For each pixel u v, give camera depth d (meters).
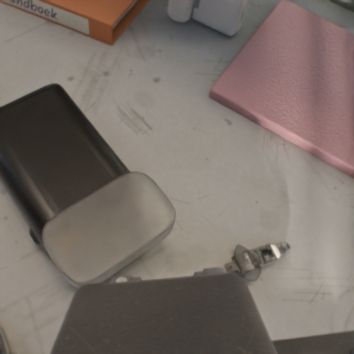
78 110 0.241
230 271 0.227
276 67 0.320
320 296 0.243
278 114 0.296
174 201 0.261
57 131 0.229
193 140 0.286
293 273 0.248
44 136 0.226
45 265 0.230
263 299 0.237
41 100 0.238
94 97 0.293
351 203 0.278
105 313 0.060
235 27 0.329
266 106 0.298
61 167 0.218
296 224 0.265
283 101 0.303
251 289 0.239
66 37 0.320
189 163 0.277
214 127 0.294
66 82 0.297
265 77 0.312
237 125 0.298
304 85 0.314
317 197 0.277
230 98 0.297
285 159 0.289
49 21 0.326
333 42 0.346
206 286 0.066
